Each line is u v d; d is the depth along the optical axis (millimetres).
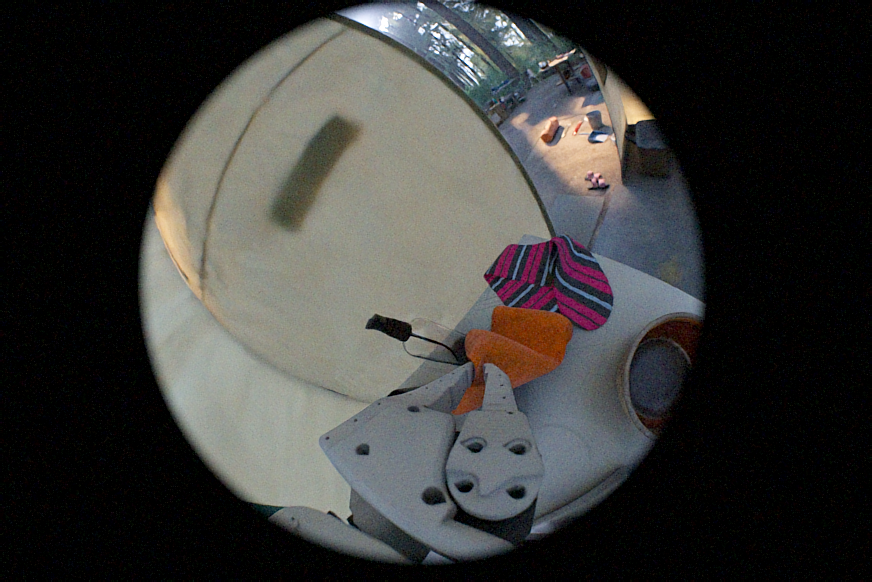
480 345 98
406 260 279
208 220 115
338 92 118
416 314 333
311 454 169
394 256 270
